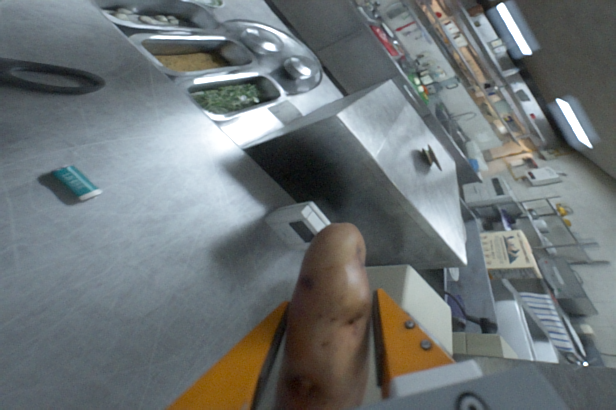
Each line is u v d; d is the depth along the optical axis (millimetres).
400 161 392
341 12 1836
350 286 88
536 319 1269
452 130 2705
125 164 196
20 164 155
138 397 144
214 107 361
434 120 2067
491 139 2754
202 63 410
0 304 126
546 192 3559
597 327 1956
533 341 1275
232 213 241
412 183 383
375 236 401
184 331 173
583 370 230
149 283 172
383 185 341
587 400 212
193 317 180
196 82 329
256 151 371
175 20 402
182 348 168
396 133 447
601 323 1970
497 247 930
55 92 186
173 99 255
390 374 64
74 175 166
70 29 215
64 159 171
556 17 2082
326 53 2018
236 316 201
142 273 172
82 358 136
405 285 262
